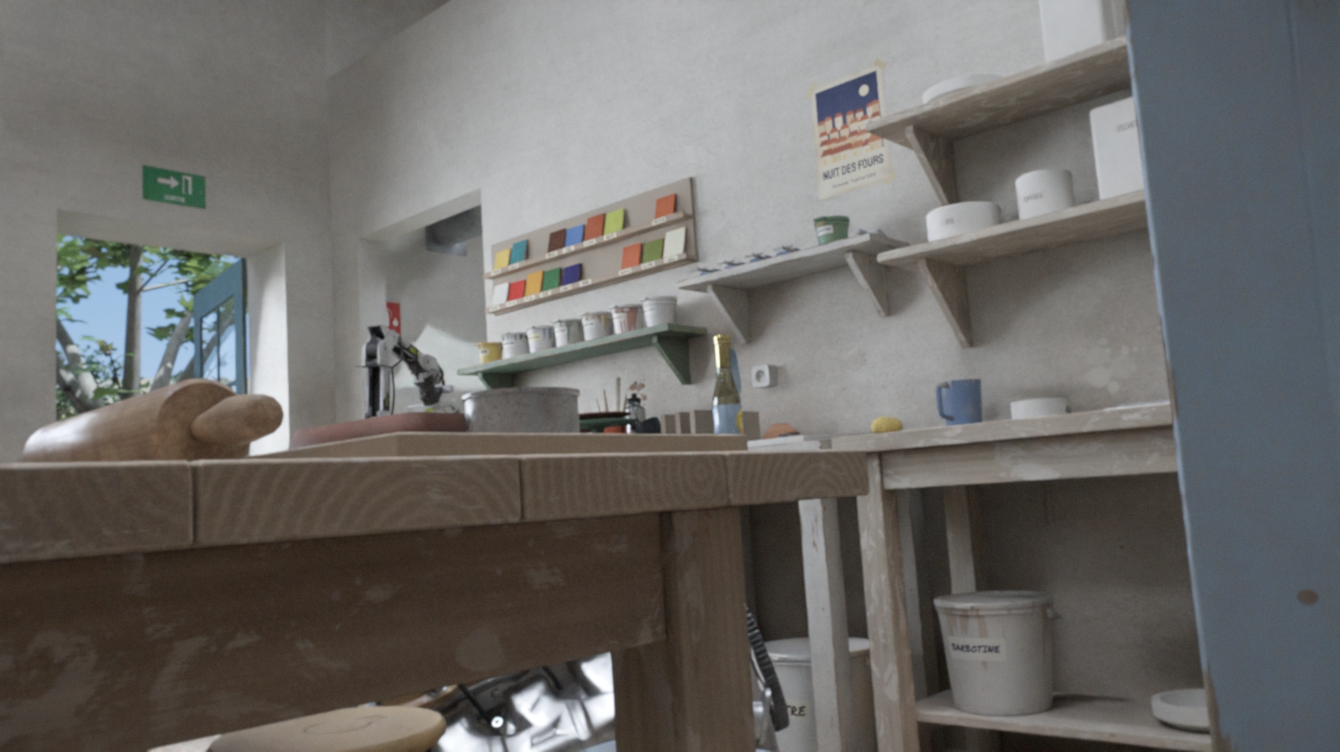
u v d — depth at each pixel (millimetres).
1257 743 207
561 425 713
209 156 4846
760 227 3370
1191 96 221
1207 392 216
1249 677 209
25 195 4255
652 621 706
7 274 4171
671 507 616
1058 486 2669
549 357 3807
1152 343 2526
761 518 3318
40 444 735
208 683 487
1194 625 2436
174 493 408
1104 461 2085
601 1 3939
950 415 2696
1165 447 2007
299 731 1410
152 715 468
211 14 4941
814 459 728
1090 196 2644
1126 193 2374
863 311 3090
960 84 2632
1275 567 207
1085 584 2612
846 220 3020
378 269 5149
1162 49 225
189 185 4757
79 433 672
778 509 3274
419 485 490
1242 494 211
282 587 519
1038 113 2725
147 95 4671
